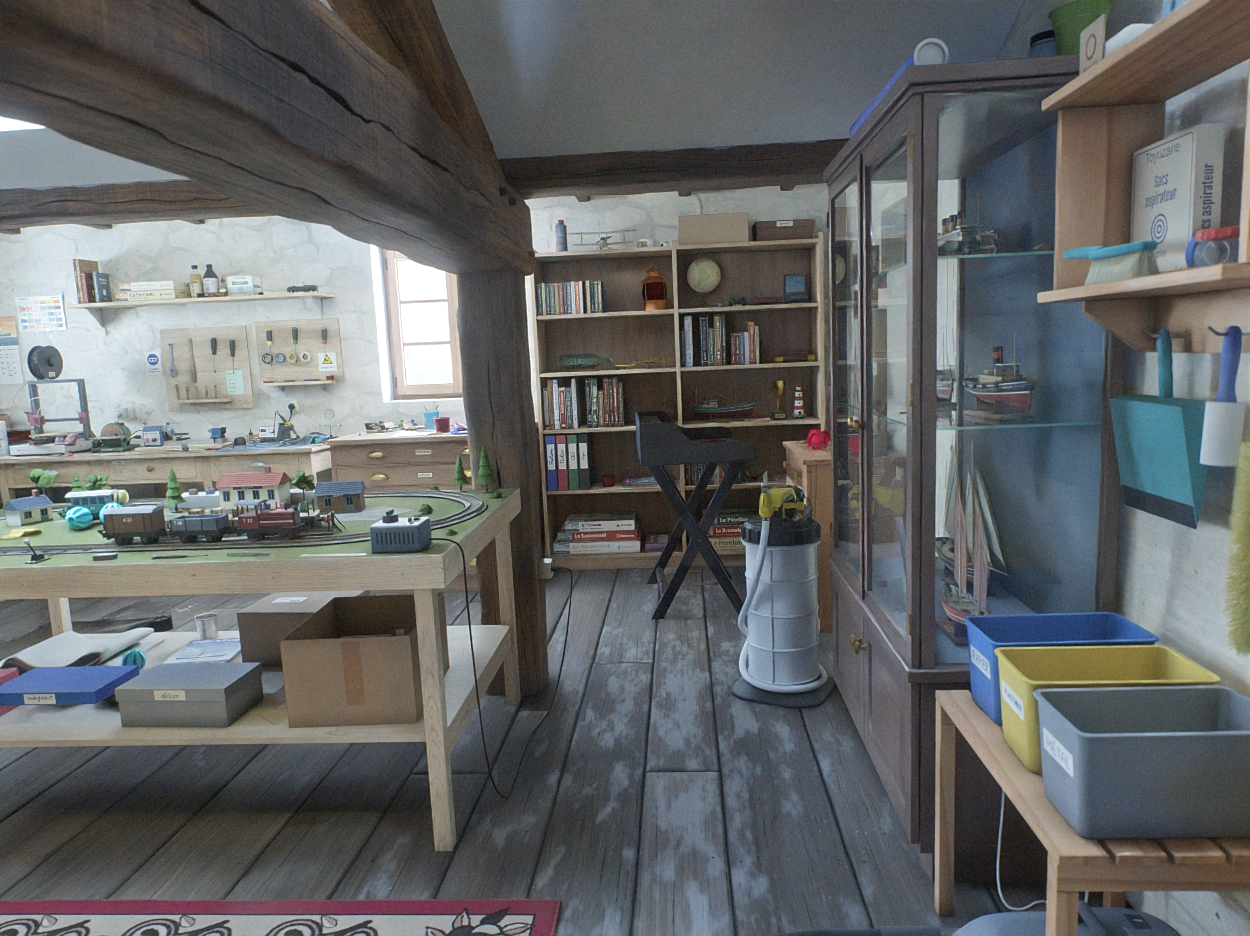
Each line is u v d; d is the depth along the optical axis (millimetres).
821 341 4660
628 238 4958
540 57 2415
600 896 1966
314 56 1269
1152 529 1726
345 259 5077
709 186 2972
